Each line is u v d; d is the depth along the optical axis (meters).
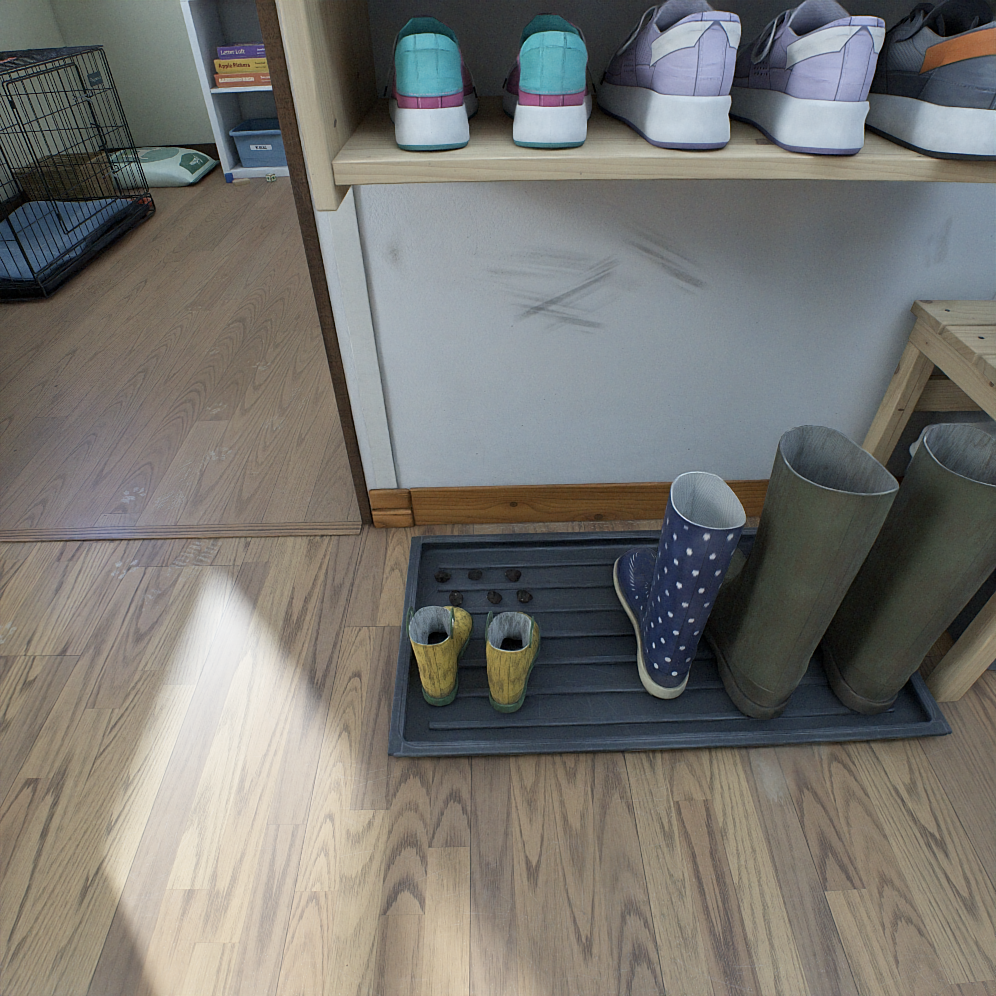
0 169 2.585
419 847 0.759
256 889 0.723
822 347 0.965
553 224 0.835
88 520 1.207
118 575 1.098
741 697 0.858
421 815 0.788
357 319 0.912
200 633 1.003
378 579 1.087
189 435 1.417
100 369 1.653
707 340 0.953
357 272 0.865
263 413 1.480
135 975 0.656
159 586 1.078
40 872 0.733
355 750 0.854
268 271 2.143
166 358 1.691
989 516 0.624
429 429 1.051
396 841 0.764
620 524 1.183
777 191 0.811
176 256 2.274
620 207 0.822
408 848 0.758
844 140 0.491
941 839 0.751
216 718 0.890
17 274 2.012
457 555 1.122
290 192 2.865
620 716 0.877
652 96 0.525
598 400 1.021
